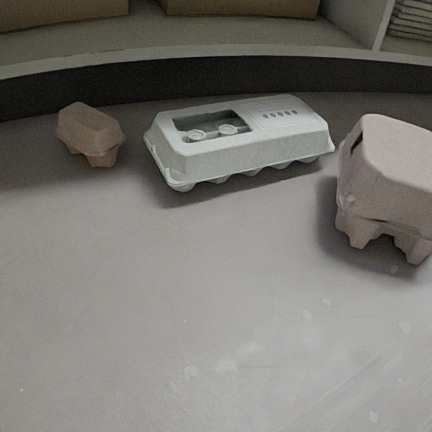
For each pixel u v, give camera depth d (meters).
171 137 0.434
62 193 0.449
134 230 0.420
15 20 0.509
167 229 0.426
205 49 0.519
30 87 0.520
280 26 0.615
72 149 0.490
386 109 0.695
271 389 0.313
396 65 0.700
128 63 0.548
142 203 0.450
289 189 0.493
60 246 0.394
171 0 0.569
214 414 0.294
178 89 0.612
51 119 0.557
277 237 0.434
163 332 0.341
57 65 0.465
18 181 0.456
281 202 0.475
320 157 0.551
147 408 0.291
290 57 0.625
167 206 0.451
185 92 0.621
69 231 0.410
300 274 0.401
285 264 0.409
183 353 0.329
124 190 0.462
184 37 0.527
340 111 0.659
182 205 0.454
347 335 0.355
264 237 0.432
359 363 0.335
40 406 0.278
